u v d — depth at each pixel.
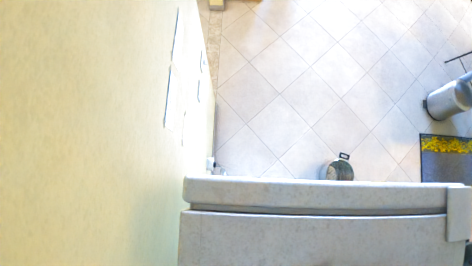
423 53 2.537
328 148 2.369
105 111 0.363
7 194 0.184
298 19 2.572
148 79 0.542
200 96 1.301
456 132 2.403
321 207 0.489
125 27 0.403
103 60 0.344
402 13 2.613
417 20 2.604
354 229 0.475
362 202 0.486
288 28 2.554
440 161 2.348
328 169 2.328
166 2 0.618
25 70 0.198
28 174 0.211
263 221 0.477
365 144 2.377
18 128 0.196
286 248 0.470
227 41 2.526
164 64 0.654
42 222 0.230
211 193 0.488
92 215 0.335
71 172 0.284
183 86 0.913
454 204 0.467
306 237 0.473
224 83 2.458
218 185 0.491
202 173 1.637
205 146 1.733
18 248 0.193
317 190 0.490
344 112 2.423
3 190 0.179
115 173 0.407
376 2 2.627
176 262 0.918
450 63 2.528
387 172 2.337
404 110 2.432
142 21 0.475
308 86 2.459
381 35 2.560
